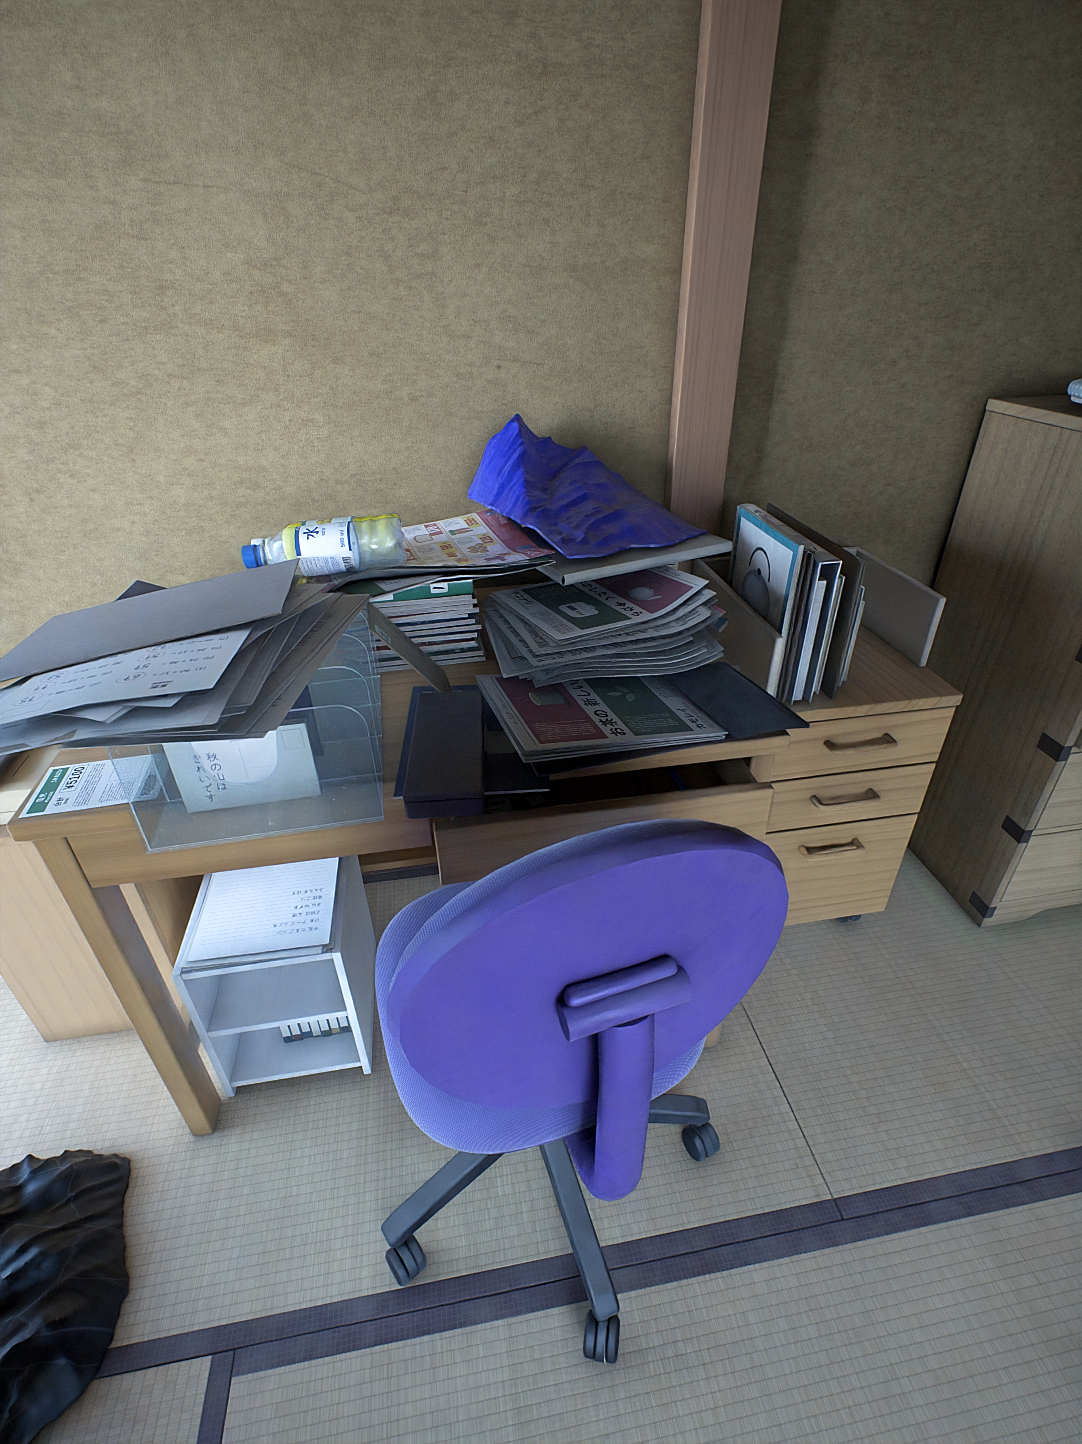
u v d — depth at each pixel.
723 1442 0.860
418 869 1.703
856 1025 1.332
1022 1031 1.315
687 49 1.012
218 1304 0.985
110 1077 1.270
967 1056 1.276
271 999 1.191
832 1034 1.317
